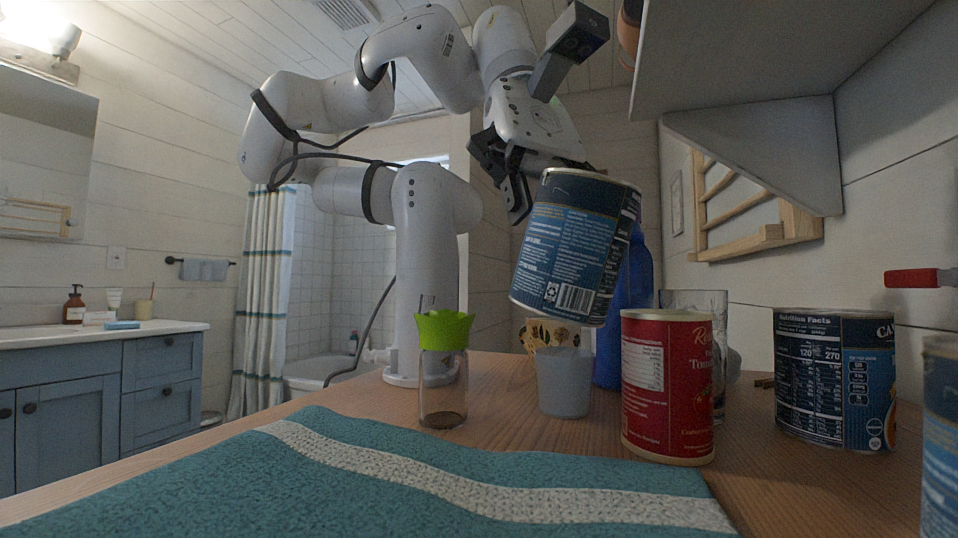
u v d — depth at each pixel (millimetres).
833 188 481
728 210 862
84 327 1287
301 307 2600
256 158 520
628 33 439
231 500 190
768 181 512
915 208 355
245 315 2141
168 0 1493
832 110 487
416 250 459
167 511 176
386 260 2727
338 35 1768
